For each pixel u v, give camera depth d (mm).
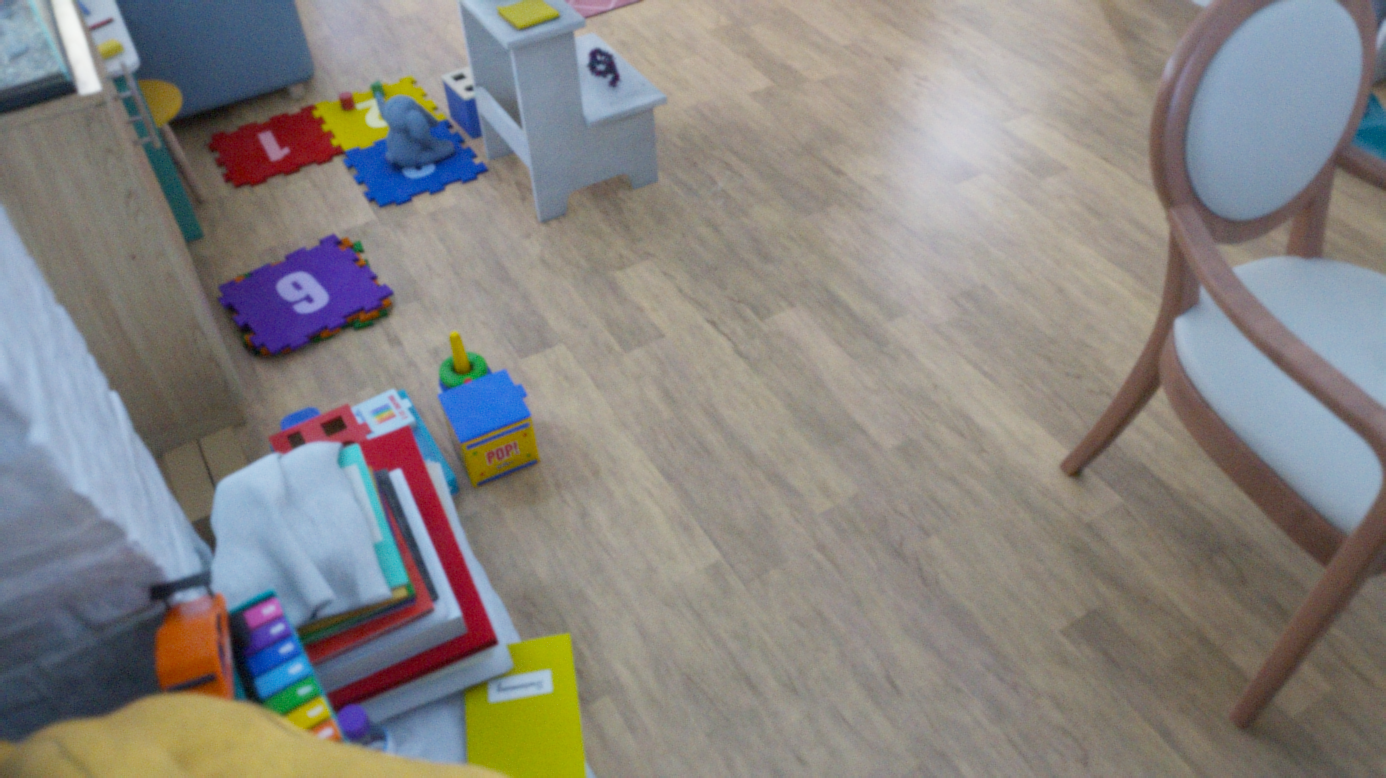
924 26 3279
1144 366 1708
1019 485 1979
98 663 1204
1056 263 2439
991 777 1583
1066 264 2436
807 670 1720
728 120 2918
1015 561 1858
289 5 2882
